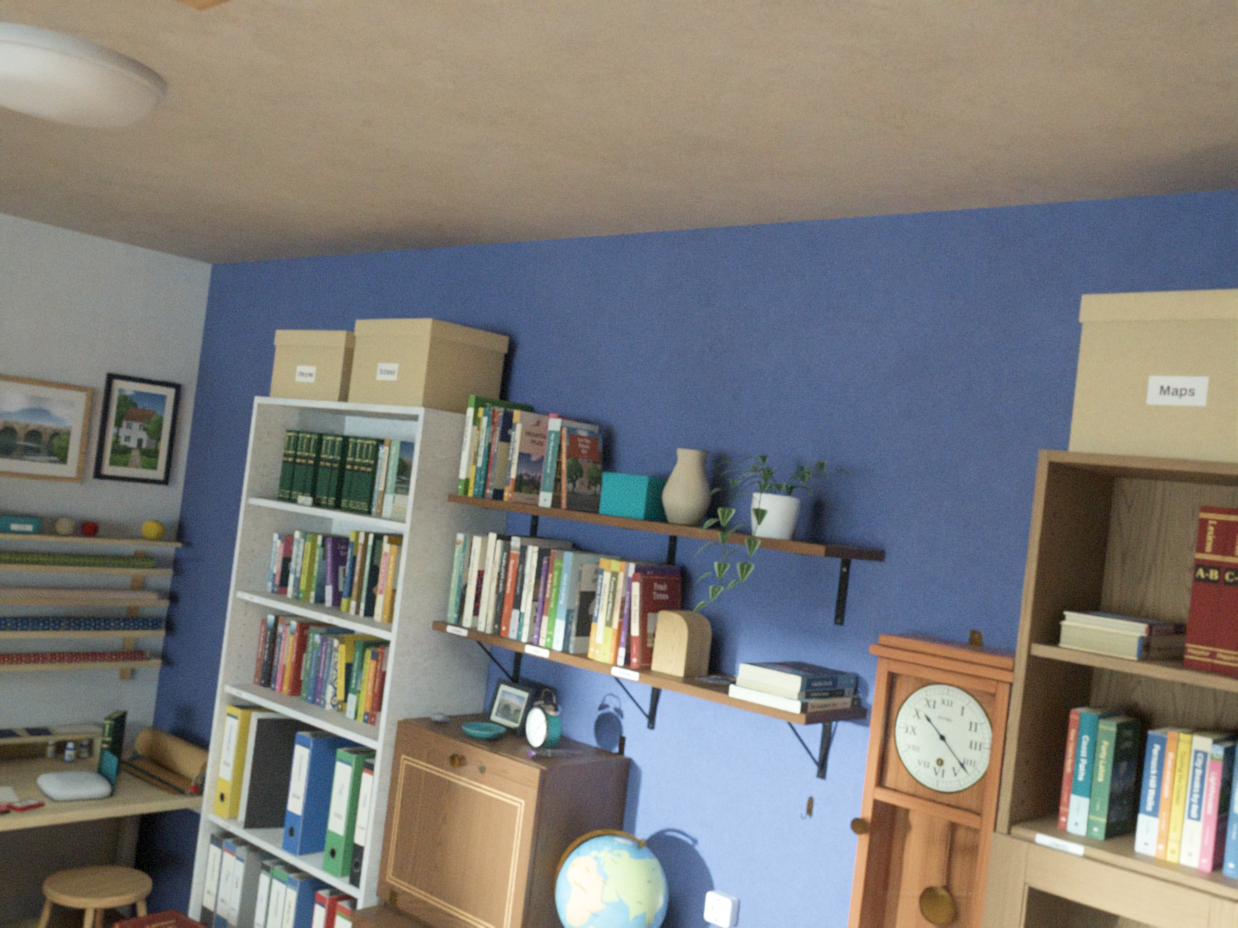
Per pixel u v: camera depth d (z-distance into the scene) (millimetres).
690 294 2948
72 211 3751
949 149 2108
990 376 2410
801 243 2745
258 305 4260
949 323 2481
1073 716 2002
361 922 2947
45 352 4082
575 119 2194
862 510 2573
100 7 1910
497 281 3426
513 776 2749
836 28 1646
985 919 1959
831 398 2651
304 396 3477
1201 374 1856
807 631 2634
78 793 3668
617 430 3064
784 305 2759
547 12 1712
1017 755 1979
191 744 4072
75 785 3689
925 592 2457
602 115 2152
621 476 2787
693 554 2863
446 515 3141
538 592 2935
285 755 3497
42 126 2722
